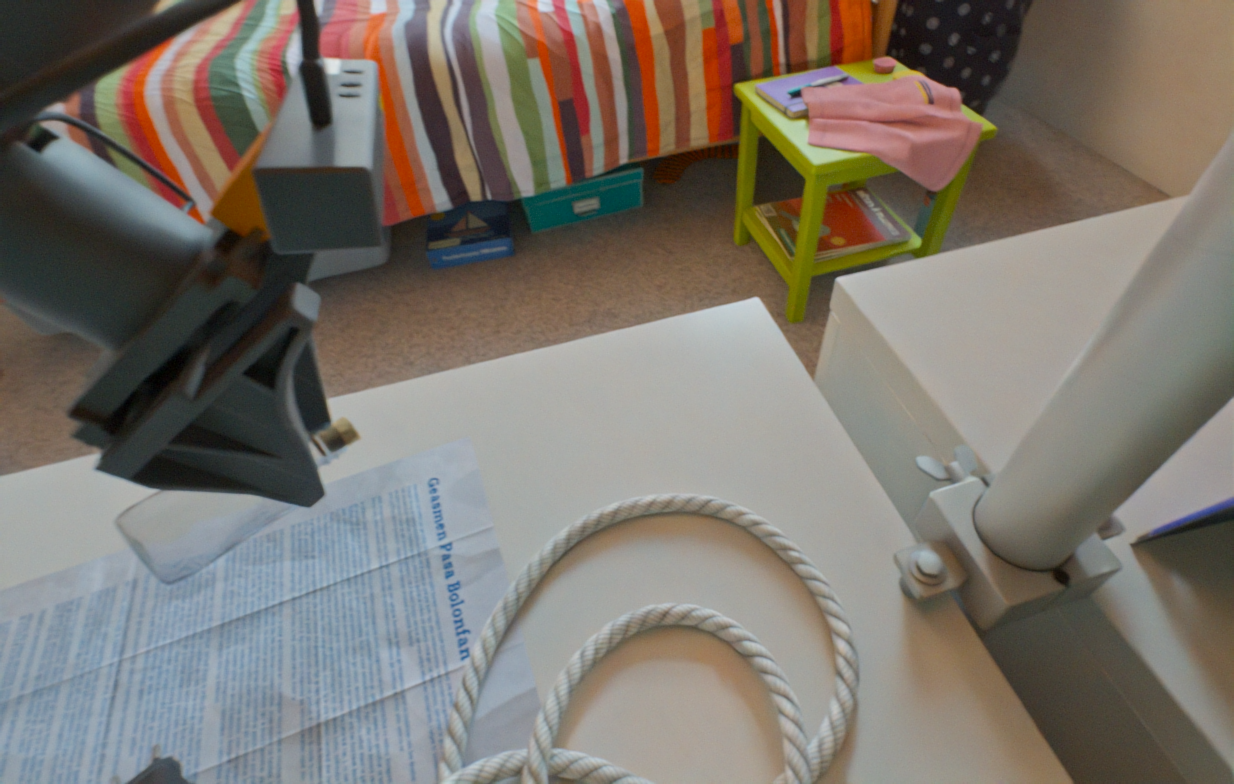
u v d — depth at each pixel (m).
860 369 0.505
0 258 0.185
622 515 0.363
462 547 0.363
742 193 1.371
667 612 0.320
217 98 1.041
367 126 0.195
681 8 1.150
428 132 1.144
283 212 0.170
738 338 0.469
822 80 1.181
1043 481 0.260
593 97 1.188
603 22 1.143
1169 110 1.474
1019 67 1.848
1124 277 0.490
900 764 0.277
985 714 0.289
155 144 1.056
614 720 0.296
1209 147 1.411
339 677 0.317
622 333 0.480
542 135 1.206
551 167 1.250
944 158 1.039
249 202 0.211
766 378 0.440
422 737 0.296
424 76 1.099
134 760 0.296
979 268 0.508
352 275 1.490
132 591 0.356
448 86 1.115
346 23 1.153
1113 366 0.214
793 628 0.321
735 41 1.204
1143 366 0.204
